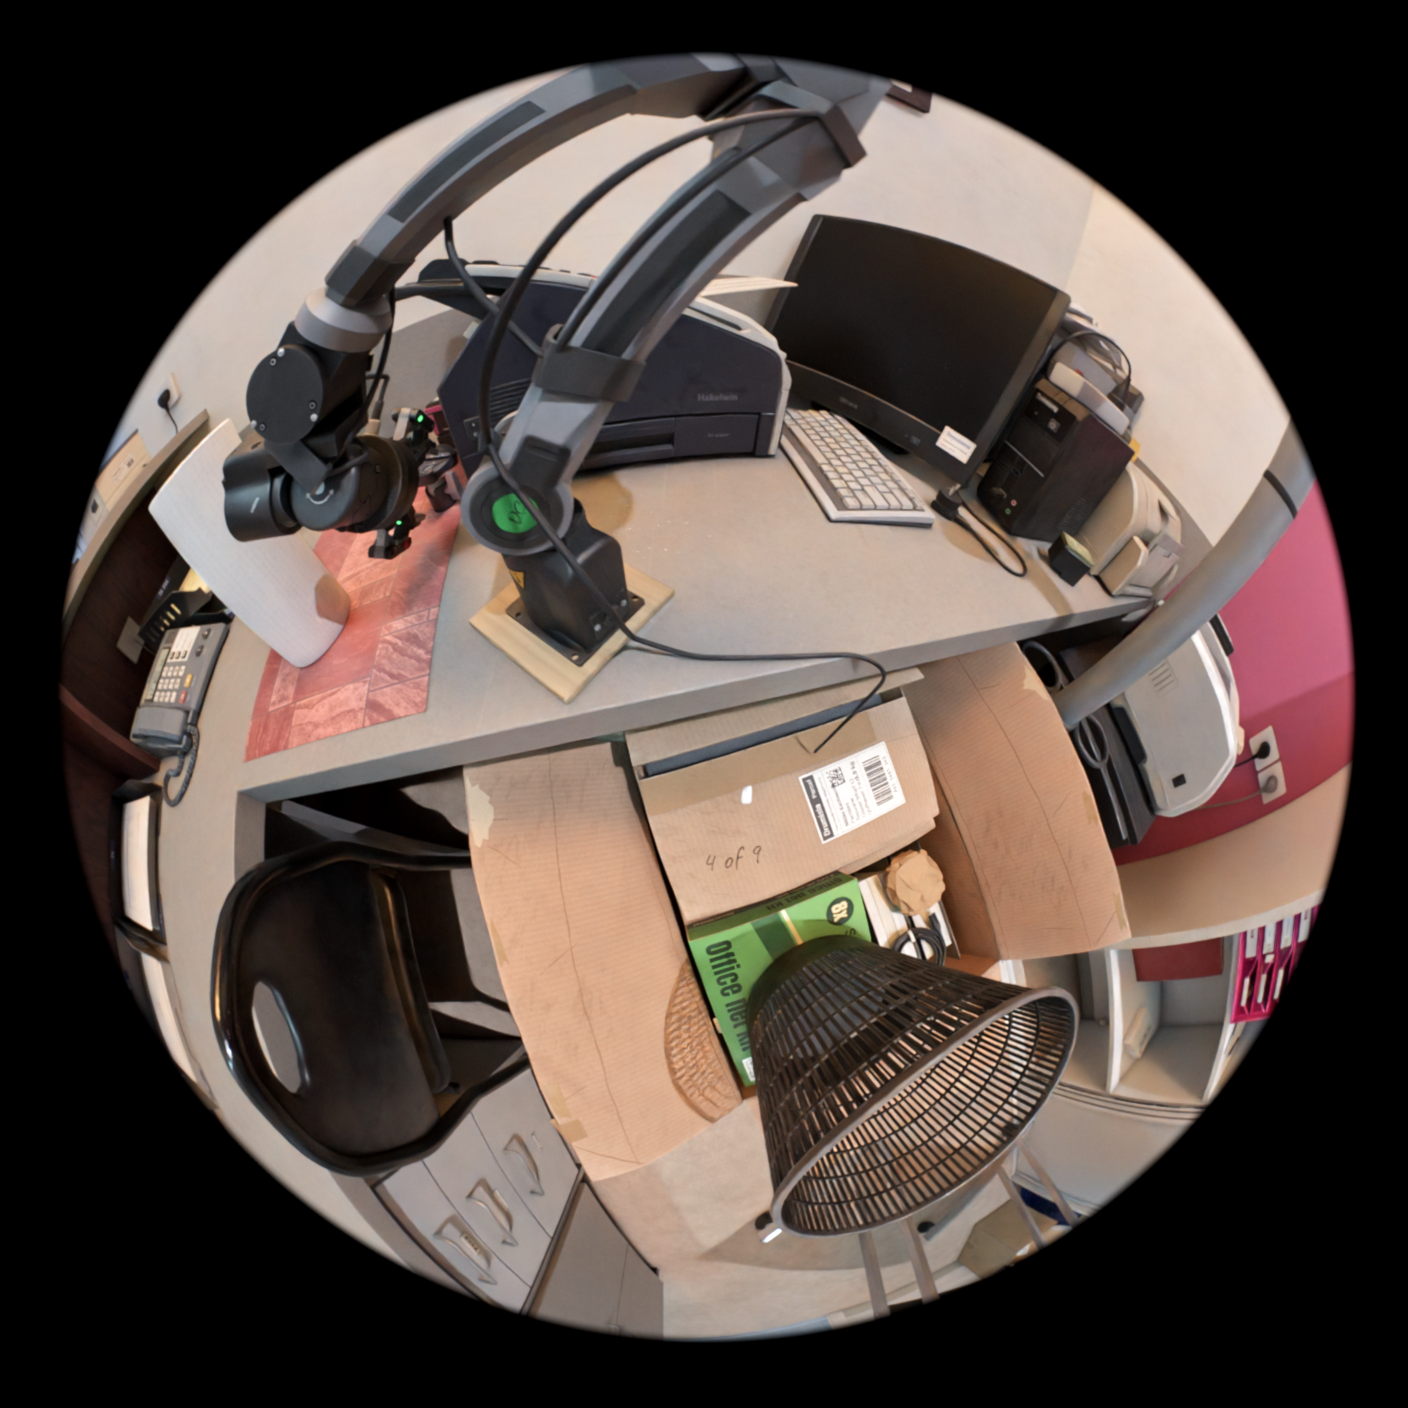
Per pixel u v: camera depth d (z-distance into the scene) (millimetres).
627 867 474
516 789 435
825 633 312
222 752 201
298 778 216
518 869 386
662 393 328
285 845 388
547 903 384
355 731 240
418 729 248
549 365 111
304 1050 89
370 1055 159
